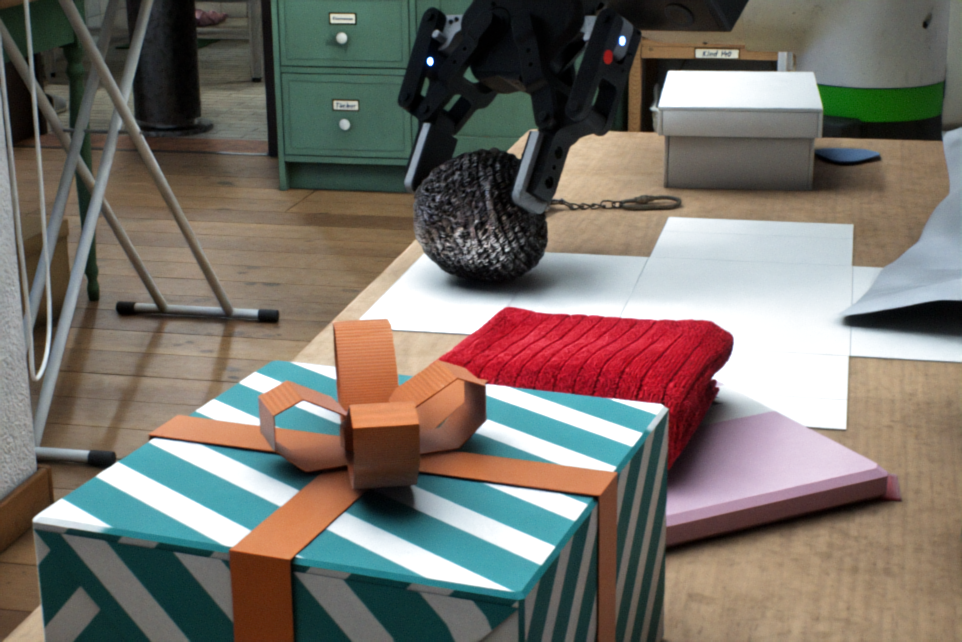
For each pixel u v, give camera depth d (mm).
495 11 886
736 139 1077
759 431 633
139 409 3209
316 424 471
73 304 3074
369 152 4925
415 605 377
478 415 451
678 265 907
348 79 4875
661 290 861
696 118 1073
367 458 400
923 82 1492
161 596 403
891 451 646
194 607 400
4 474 2617
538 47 849
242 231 4551
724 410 655
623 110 5057
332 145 4945
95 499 421
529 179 837
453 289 868
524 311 680
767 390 712
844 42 1484
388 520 407
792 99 1091
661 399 577
